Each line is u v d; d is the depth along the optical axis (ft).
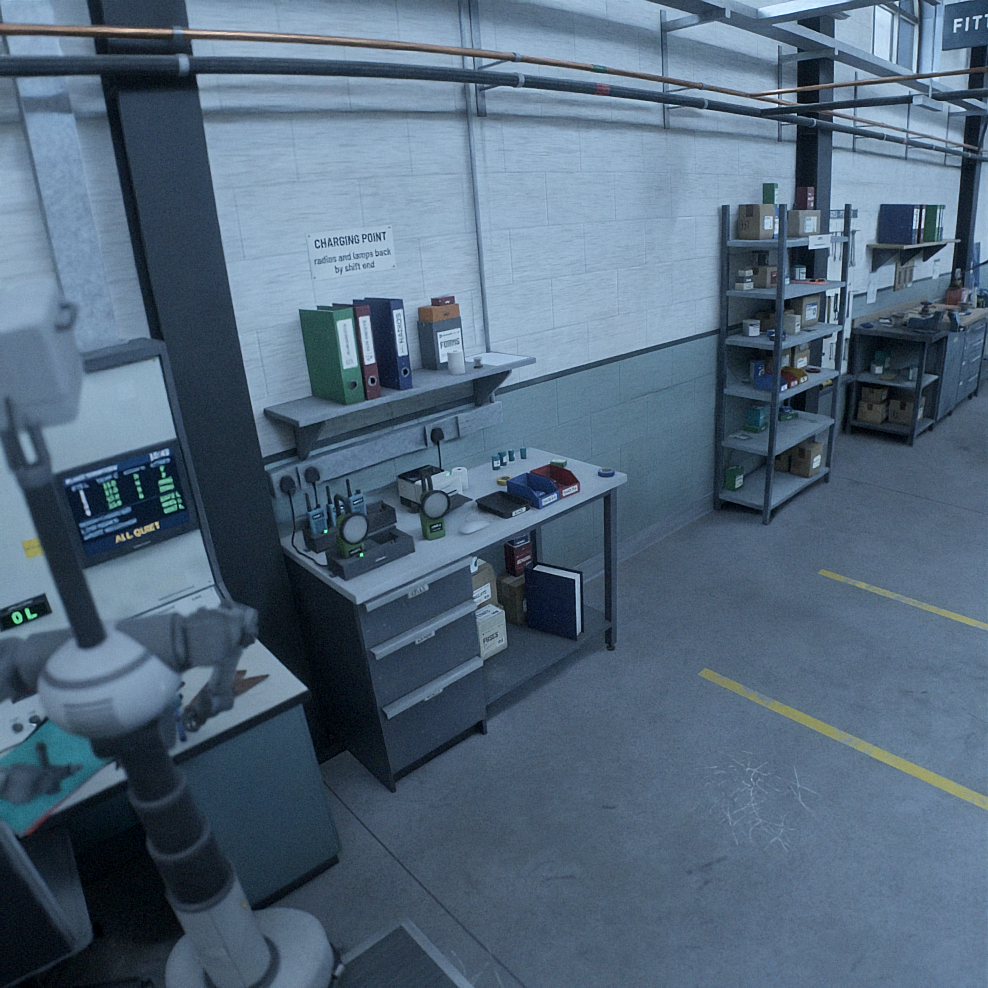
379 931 6.141
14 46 4.773
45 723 5.322
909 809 6.846
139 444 5.855
